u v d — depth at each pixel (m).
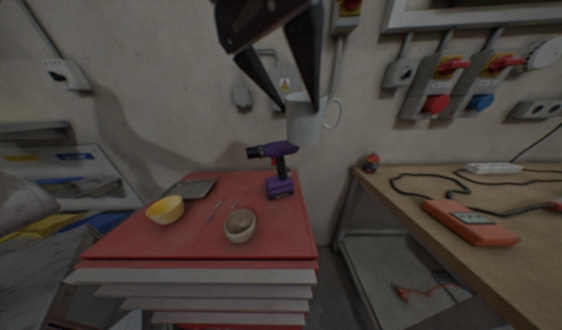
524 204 0.425
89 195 0.868
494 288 0.242
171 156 0.719
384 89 0.539
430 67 0.458
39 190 0.344
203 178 0.659
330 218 0.959
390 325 0.616
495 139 0.637
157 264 0.314
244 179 0.635
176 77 0.531
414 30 0.434
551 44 0.426
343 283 0.892
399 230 1.017
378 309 0.665
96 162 0.734
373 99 0.558
